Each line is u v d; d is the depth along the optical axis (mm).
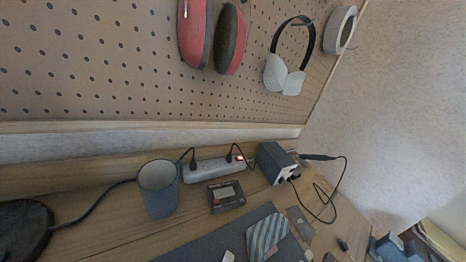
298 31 325
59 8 124
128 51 182
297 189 482
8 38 111
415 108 363
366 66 469
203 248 242
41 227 168
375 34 432
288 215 374
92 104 189
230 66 213
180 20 156
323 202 460
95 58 165
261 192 415
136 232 230
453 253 374
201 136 398
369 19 442
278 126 510
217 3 208
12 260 130
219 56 213
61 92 161
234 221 305
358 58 489
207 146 396
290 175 478
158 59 208
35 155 202
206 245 248
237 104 352
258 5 243
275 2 255
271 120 476
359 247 355
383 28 410
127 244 211
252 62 307
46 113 161
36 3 112
